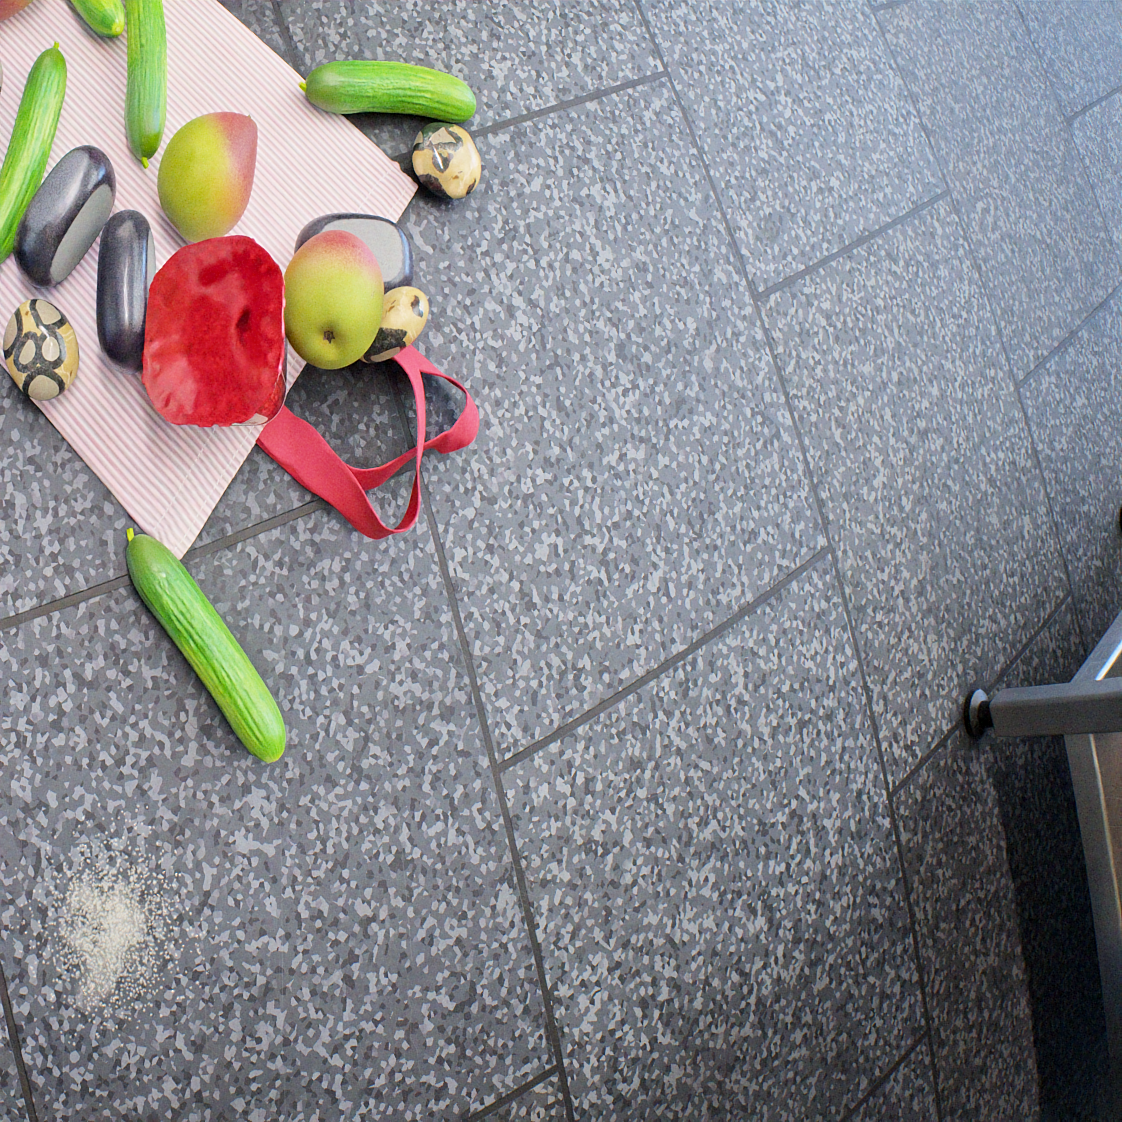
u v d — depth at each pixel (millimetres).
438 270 655
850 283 657
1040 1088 432
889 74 726
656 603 582
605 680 568
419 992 511
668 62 715
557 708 563
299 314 531
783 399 626
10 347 595
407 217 667
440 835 541
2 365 630
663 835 534
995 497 596
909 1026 471
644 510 602
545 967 512
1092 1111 412
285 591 589
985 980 472
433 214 668
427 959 518
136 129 640
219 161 587
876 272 660
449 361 635
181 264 569
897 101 717
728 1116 469
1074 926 472
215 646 546
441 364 634
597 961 511
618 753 553
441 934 522
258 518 603
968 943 484
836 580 582
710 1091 476
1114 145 721
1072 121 727
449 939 521
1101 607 558
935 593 574
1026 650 553
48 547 596
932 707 547
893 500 599
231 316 540
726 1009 493
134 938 524
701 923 514
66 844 541
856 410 623
